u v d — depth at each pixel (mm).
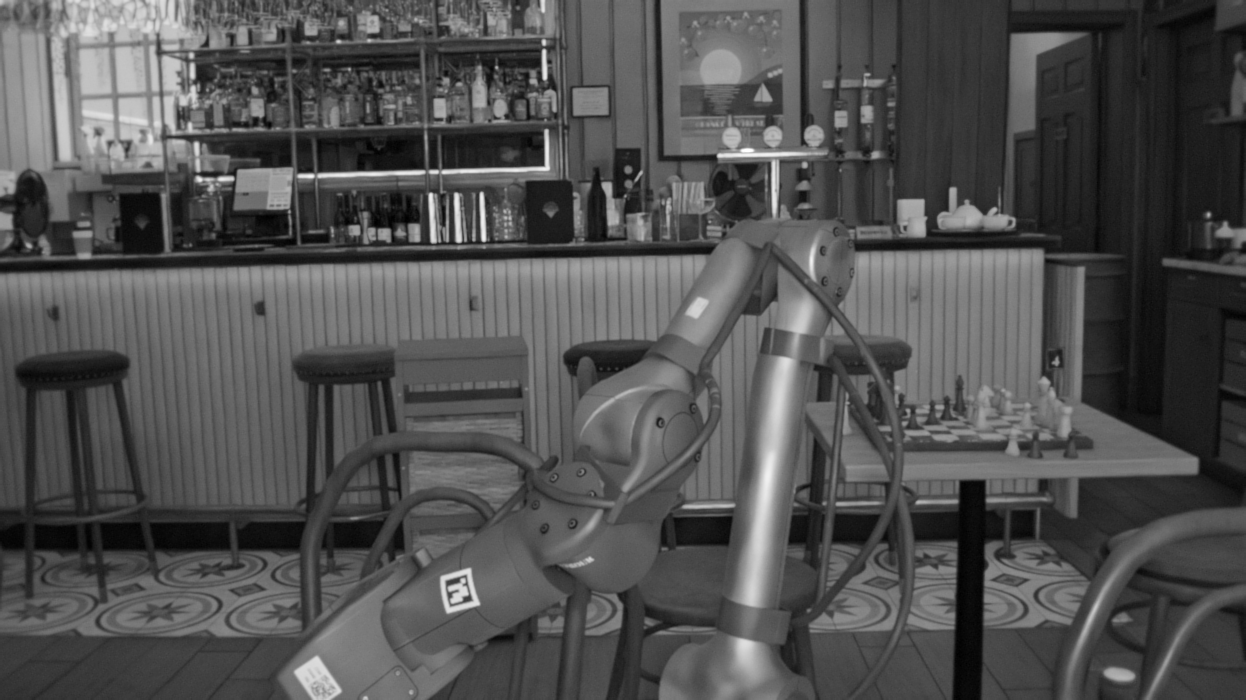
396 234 5794
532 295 3750
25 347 3823
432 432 1467
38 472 3879
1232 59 5100
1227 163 5184
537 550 697
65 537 3937
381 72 5732
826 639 2993
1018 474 1841
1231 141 5139
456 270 3748
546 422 3802
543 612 3250
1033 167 7648
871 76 5917
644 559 717
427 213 4090
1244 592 1015
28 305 3803
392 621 730
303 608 1476
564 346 3765
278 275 3763
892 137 5741
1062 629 3004
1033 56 7569
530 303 3752
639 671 2005
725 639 852
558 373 3781
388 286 3757
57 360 3323
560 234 3888
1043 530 3910
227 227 5876
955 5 4040
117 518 3692
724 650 849
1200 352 4530
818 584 841
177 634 3120
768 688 821
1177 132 5680
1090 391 5571
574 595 1415
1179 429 4732
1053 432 1987
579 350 3306
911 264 3696
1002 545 3757
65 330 3811
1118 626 3008
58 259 3755
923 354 3733
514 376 2936
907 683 2701
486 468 2980
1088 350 5542
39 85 5948
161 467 3863
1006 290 3702
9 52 5655
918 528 3839
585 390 1980
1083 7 5835
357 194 6077
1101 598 994
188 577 3617
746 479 862
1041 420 2073
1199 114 5450
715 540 3866
